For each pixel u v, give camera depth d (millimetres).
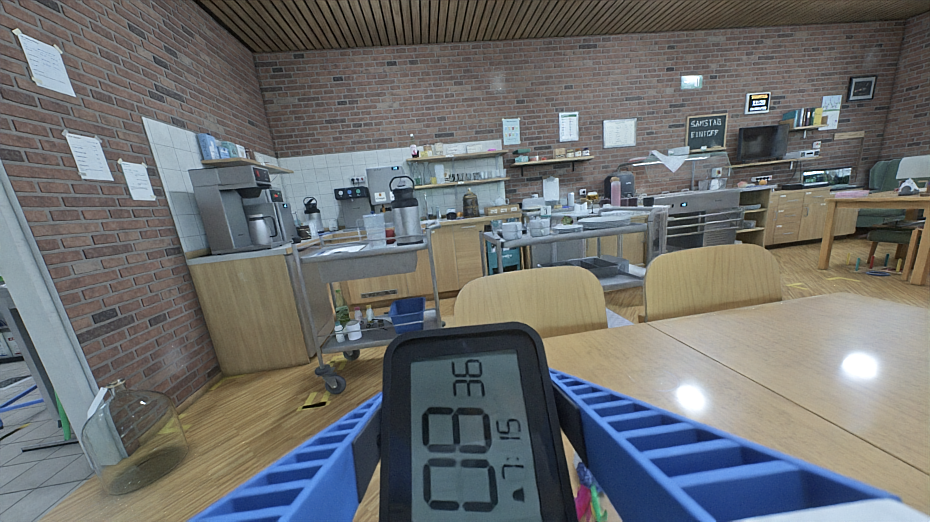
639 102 3797
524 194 3863
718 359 573
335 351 1757
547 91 3635
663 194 3837
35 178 1269
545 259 3384
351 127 3450
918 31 3928
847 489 51
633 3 3021
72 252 1363
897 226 2833
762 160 4180
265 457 1396
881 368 502
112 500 1253
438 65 3424
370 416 118
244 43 3054
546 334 836
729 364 555
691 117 3902
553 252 3187
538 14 3038
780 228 3966
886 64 4111
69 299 1331
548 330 836
